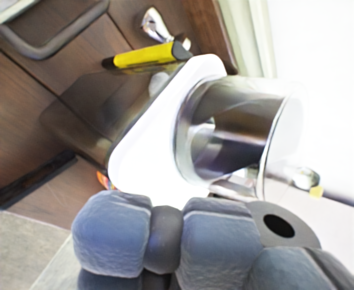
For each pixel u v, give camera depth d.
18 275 1.009
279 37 0.352
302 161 0.629
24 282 1.037
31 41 0.219
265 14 0.321
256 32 0.338
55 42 0.203
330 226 0.622
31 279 1.058
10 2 0.170
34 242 1.026
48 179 0.223
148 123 0.099
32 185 0.214
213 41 0.379
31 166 0.246
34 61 0.225
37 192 0.257
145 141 0.097
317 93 0.402
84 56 0.261
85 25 0.220
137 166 0.097
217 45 0.381
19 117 0.227
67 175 0.280
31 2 0.185
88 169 0.300
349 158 0.503
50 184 0.266
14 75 0.216
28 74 0.225
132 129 0.103
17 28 0.209
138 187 0.101
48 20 0.226
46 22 0.225
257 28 0.332
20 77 0.220
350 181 0.577
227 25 0.377
